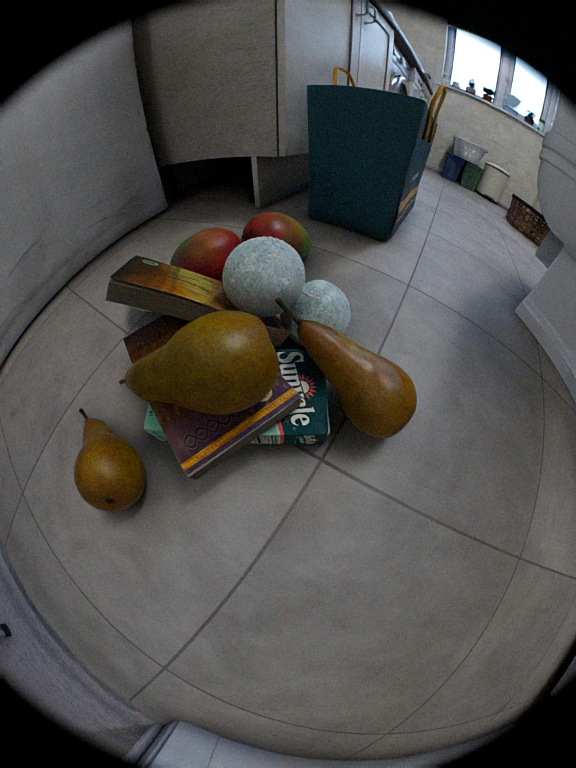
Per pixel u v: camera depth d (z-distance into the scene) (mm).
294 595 167
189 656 123
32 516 171
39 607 99
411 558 177
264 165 384
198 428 172
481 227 577
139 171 360
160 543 185
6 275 214
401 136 191
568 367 250
